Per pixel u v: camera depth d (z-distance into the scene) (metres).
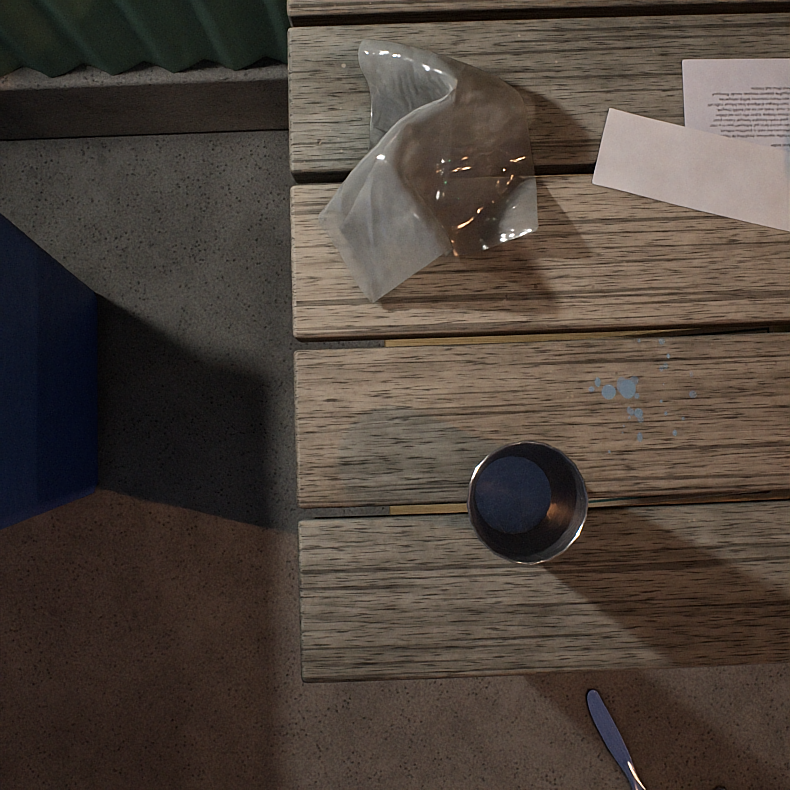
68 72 1.518
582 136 0.945
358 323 0.924
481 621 0.894
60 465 1.483
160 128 1.728
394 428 0.913
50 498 1.428
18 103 1.579
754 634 0.894
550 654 0.891
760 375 0.920
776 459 0.912
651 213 0.937
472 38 0.956
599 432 0.914
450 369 0.920
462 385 0.918
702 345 0.923
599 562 0.901
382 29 0.957
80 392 1.605
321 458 0.910
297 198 0.937
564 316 0.926
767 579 0.899
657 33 0.957
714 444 0.913
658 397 0.918
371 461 0.910
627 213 0.937
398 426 0.914
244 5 1.345
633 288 0.929
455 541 0.902
